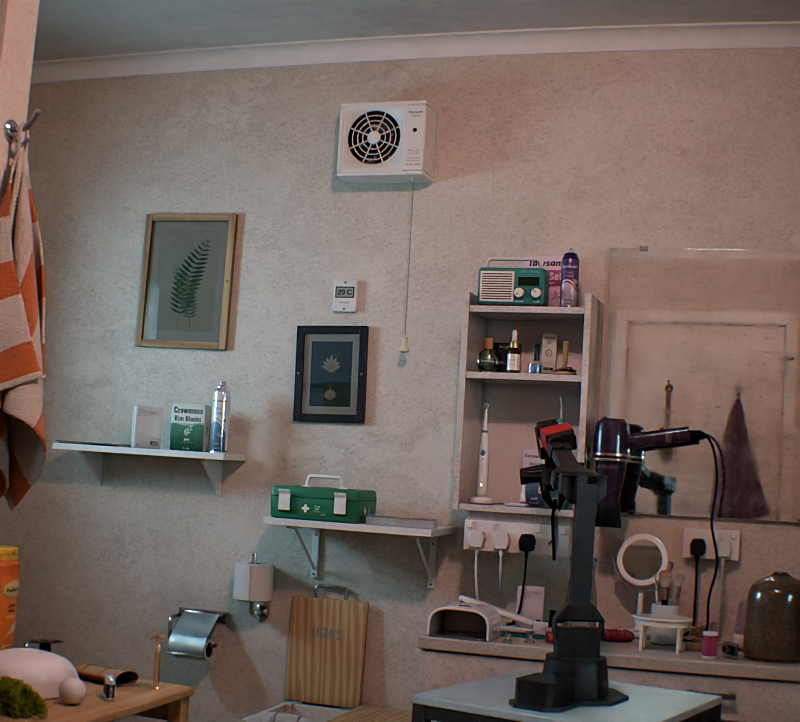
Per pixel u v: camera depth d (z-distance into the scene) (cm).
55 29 359.5
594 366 320.0
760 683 269.5
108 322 380.6
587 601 249.8
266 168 367.5
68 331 385.1
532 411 334.6
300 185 363.4
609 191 333.5
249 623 357.1
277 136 367.2
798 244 316.0
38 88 397.0
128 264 380.0
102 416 378.5
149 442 361.5
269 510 358.0
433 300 347.2
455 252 346.3
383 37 352.9
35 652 199.9
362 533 348.2
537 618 317.4
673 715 232.6
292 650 348.7
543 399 333.9
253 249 366.6
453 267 346.1
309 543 353.1
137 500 372.2
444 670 293.4
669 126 329.6
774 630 273.3
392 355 349.8
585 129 337.1
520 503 317.3
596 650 248.8
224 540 361.8
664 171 329.1
